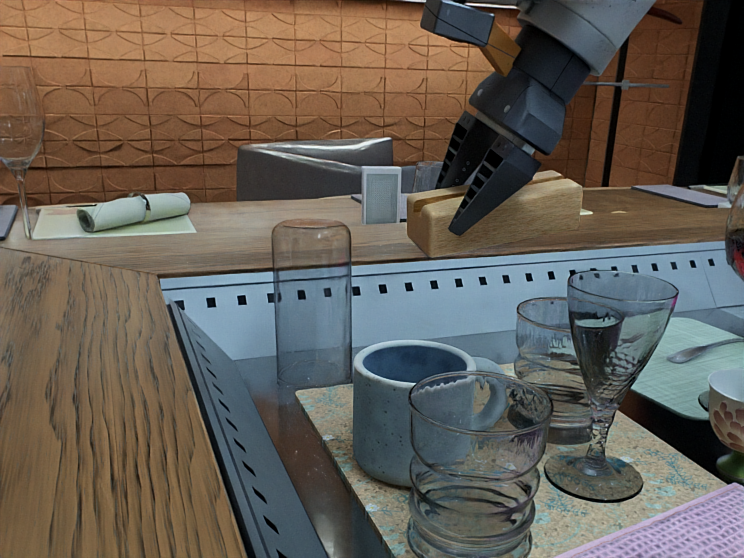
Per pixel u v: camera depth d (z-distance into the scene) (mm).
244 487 396
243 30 2956
